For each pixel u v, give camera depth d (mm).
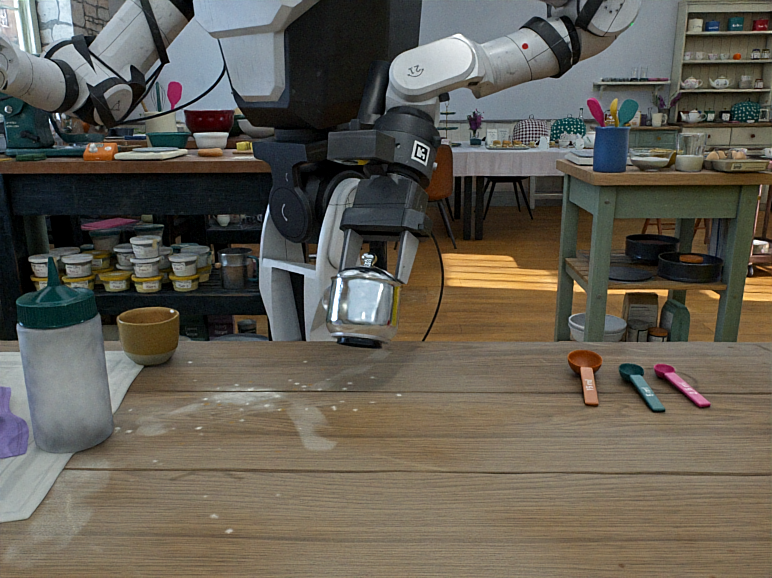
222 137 2549
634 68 7084
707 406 760
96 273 2556
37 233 2851
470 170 5386
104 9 6948
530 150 5356
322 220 1027
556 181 7382
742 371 859
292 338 1159
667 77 7099
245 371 872
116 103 1059
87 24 6580
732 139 6796
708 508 572
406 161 815
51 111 1015
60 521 561
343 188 1017
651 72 7090
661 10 6923
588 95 7170
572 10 846
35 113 2464
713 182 2241
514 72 862
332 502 585
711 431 705
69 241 2831
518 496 592
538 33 851
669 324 2768
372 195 833
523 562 507
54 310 628
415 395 797
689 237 2787
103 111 1039
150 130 2674
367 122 859
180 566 506
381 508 576
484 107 7233
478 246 5414
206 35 7109
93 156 2294
